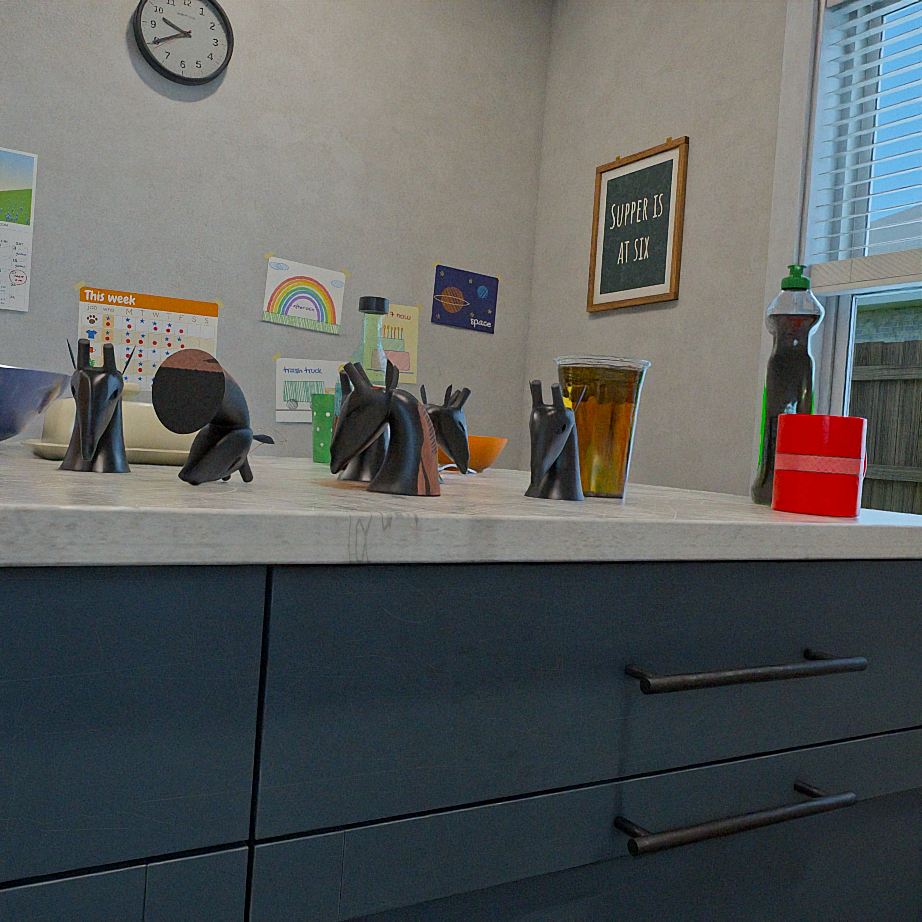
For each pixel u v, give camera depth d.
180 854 0.508
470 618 0.593
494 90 3.459
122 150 2.779
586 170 3.336
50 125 2.671
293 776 0.535
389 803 0.569
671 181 2.938
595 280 3.241
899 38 2.344
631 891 0.692
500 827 0.615
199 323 2.927
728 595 0.719
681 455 2.853
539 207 3.578
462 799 0.598
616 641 0.660
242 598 0.513
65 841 0.470
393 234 3.270
